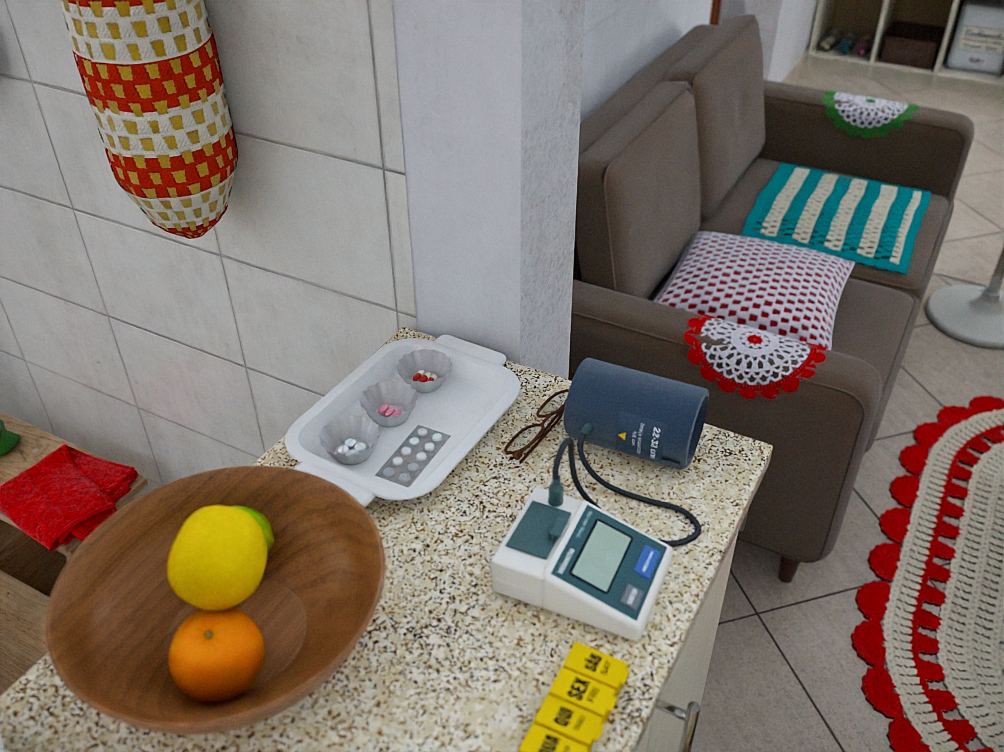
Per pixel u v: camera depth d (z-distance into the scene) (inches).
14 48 50.91
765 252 85.64
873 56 176.46
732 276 82.46
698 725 72.30
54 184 56.17
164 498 33.34
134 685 29.18
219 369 58.54
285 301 51.57
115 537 32.16
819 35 183.19
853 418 67.94
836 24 188.40
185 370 60.54
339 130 42.76
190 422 63.91
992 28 167.30
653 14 101.43
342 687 30.85
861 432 68.87
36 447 69.02
